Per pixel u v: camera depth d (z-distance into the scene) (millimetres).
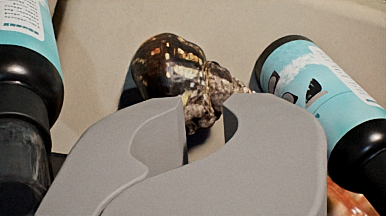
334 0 319
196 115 284
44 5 235
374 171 234
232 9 300
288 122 161
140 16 287
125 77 304
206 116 290
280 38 315
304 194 123
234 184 130
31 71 180
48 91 184
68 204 128
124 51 295
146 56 286
